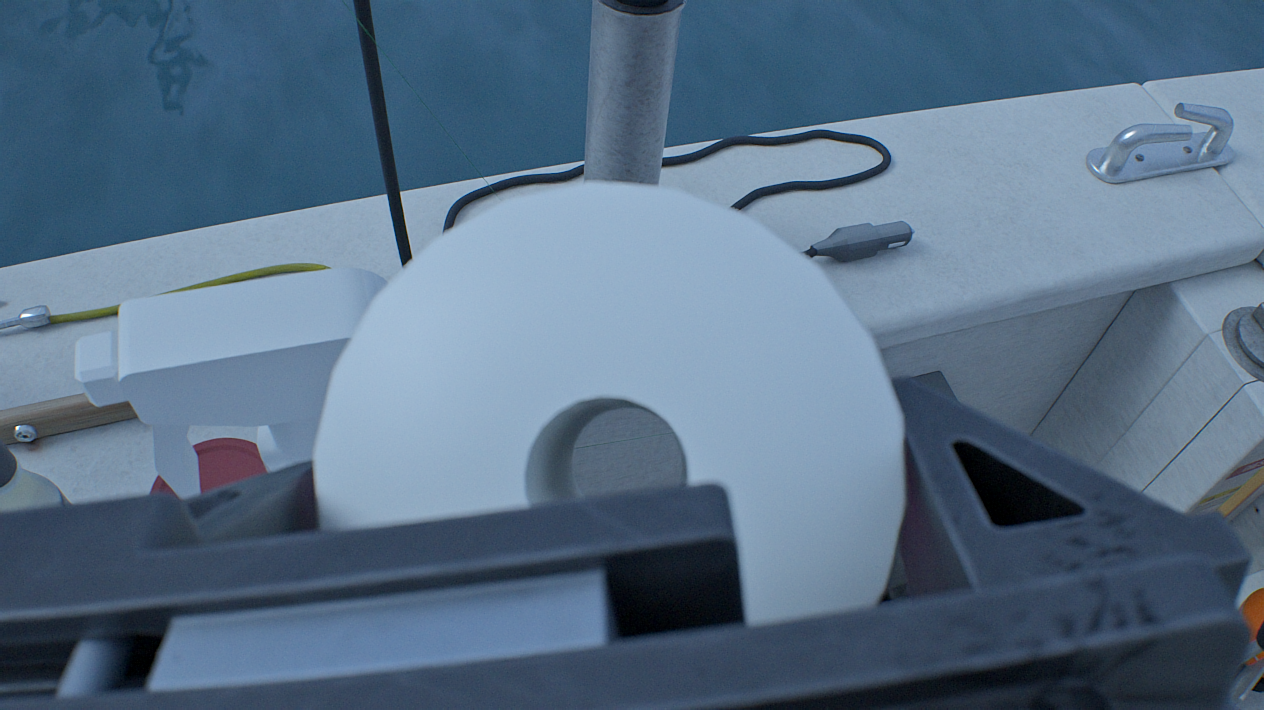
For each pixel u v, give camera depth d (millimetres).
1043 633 70
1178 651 69
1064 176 821
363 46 419
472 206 743
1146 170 826
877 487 128
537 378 130
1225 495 851
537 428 130
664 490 89
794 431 129
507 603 83
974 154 827
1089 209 799
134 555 90
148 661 92
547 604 83
